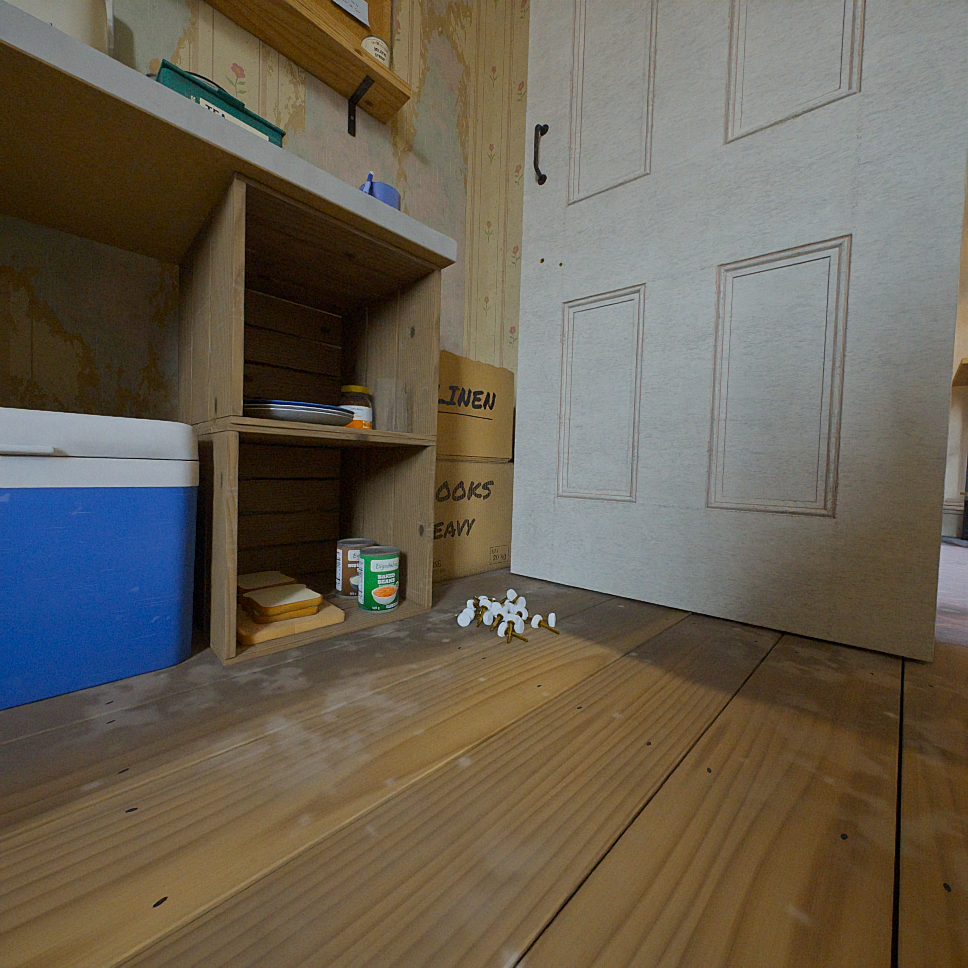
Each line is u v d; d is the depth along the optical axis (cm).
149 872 28.8
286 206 61.6
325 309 102.3
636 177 91.4
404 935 25.4
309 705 49.2
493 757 41.4
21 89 44.4
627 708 50.7
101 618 51.6
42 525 47.5
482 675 57.7
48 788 35.8
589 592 99.0
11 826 32.1
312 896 27.6
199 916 26.6
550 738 44.6
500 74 144.0
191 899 27.2
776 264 76.8
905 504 66.1
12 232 70.7
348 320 104.5
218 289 61.3
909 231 65.7
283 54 98.4
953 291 62.9
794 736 46.3
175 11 84.5
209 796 35.5
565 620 80.0
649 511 90.1
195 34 86.9
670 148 87.0
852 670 62.8
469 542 109.8
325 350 103.9
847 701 53.9
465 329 142.5
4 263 70.3
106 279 79.1
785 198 75.3
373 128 115.6
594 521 97.7
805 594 73.9
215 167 55.3
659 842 32.4
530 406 108.1
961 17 62.2
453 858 30.6
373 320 96.0
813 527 73.1
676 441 86.7
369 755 41.1
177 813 33.7
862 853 32.0
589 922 26.5
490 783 37.9
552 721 47.6
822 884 29.5
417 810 34.7
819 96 73.2
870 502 68.6
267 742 42.6
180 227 69.9
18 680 46.9
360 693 52.2
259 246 73.3
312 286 89.2
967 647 73.0
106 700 49.0
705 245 83.2
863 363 69.0
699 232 83.8
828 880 29.8
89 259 77.4
